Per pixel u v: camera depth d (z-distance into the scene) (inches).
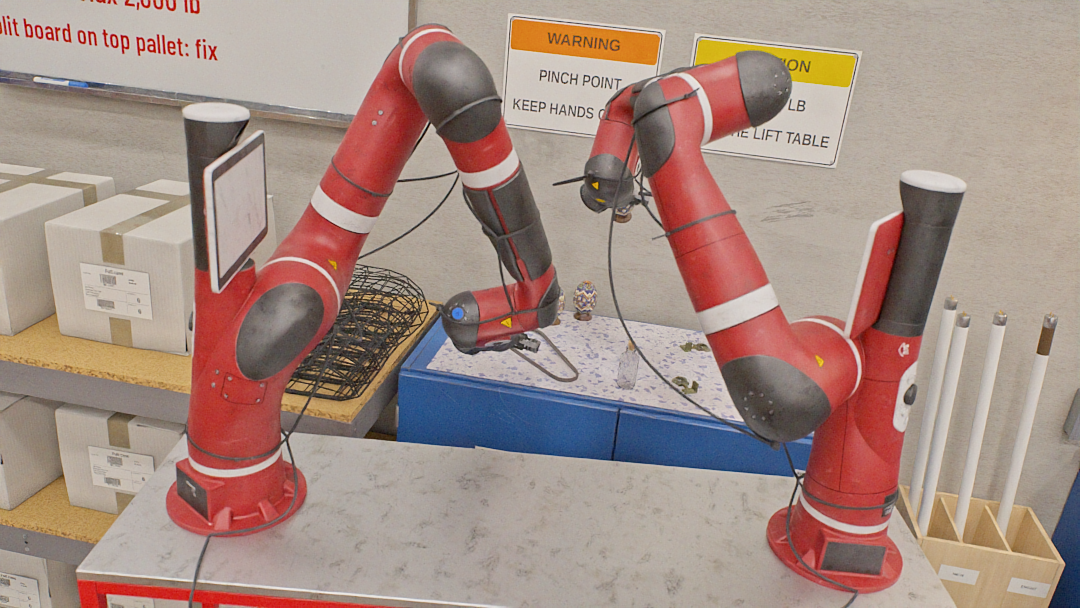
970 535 84.04
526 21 74.46
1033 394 74.39
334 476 55.19
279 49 79.05
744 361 42.73
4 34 83.61
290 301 46.11
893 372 46.43
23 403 73.17
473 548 49.80
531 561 49.20
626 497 56.01
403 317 74.43
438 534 50.69
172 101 80.04
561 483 56.82
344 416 62.44
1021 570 75.28
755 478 59.58
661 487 57.47
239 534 48.83
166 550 47.23
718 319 43.02
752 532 53.73
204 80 81.54
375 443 59.27
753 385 42.77
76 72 83.69
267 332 45.41
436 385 67.10
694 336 79.02
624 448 66.06
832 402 44.04
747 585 48.98
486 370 68.68
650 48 73.39
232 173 43.09
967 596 77.22
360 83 78.82
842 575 49.99
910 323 45.39
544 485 56.43
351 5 76.34
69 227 65.89
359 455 57.71
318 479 54.72
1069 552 79.40
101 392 65.72
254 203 47.61
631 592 47.54
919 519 77.61
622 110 59.22
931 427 78.11
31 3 81.90
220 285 42.31
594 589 47.48
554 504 54.56
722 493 57.47
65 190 74.19
